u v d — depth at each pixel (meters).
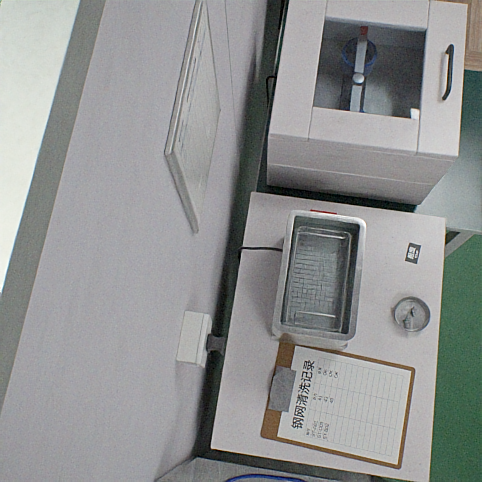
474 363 2.248
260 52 1.821
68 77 0.375
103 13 0.426
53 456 0.453
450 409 2.205
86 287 0.475
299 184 1.602
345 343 1.272
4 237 0.334
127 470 0.733
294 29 1.406
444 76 1.363
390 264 1.460
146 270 0.681
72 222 0.423
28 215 0.345
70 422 0.483
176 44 0.671
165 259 0.784
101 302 0.522
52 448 0.449
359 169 1.450
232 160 1.451
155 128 0.628
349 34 1.559
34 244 0.359
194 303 1.129
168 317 0.869
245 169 1.882
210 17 0.864
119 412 0.648
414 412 1.364
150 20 0.551
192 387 1.289
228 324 2.100
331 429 1.355
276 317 1.236
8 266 0.330
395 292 1.441
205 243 1.166
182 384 1.122
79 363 0.485
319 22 1.410
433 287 1.442
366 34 1.465
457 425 2.189
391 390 1.375
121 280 0.578
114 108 0.482
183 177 0.784
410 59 1.566
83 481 0.545
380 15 1.411
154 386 0.835
